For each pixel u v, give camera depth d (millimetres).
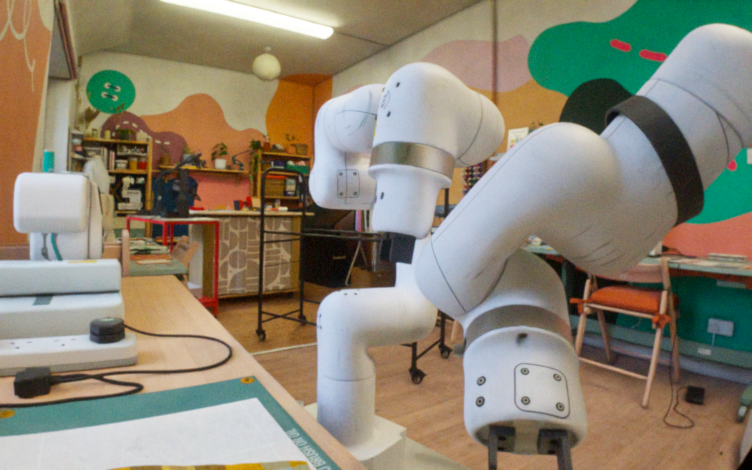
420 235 339
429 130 341
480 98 371
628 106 255
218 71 5886
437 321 3501
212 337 678
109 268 702
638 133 248
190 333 709
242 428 398
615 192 246
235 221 3881
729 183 2132
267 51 5088
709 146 225
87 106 5009
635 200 244
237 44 4990
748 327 1997
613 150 257
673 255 2298
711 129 222
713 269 1743
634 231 250
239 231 3907
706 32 228
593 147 250
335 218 4891
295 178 6557
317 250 4990
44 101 2442
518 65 3450
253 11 3979
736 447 1347
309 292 4540
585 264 280
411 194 335
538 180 255
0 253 1041
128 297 950
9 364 471
